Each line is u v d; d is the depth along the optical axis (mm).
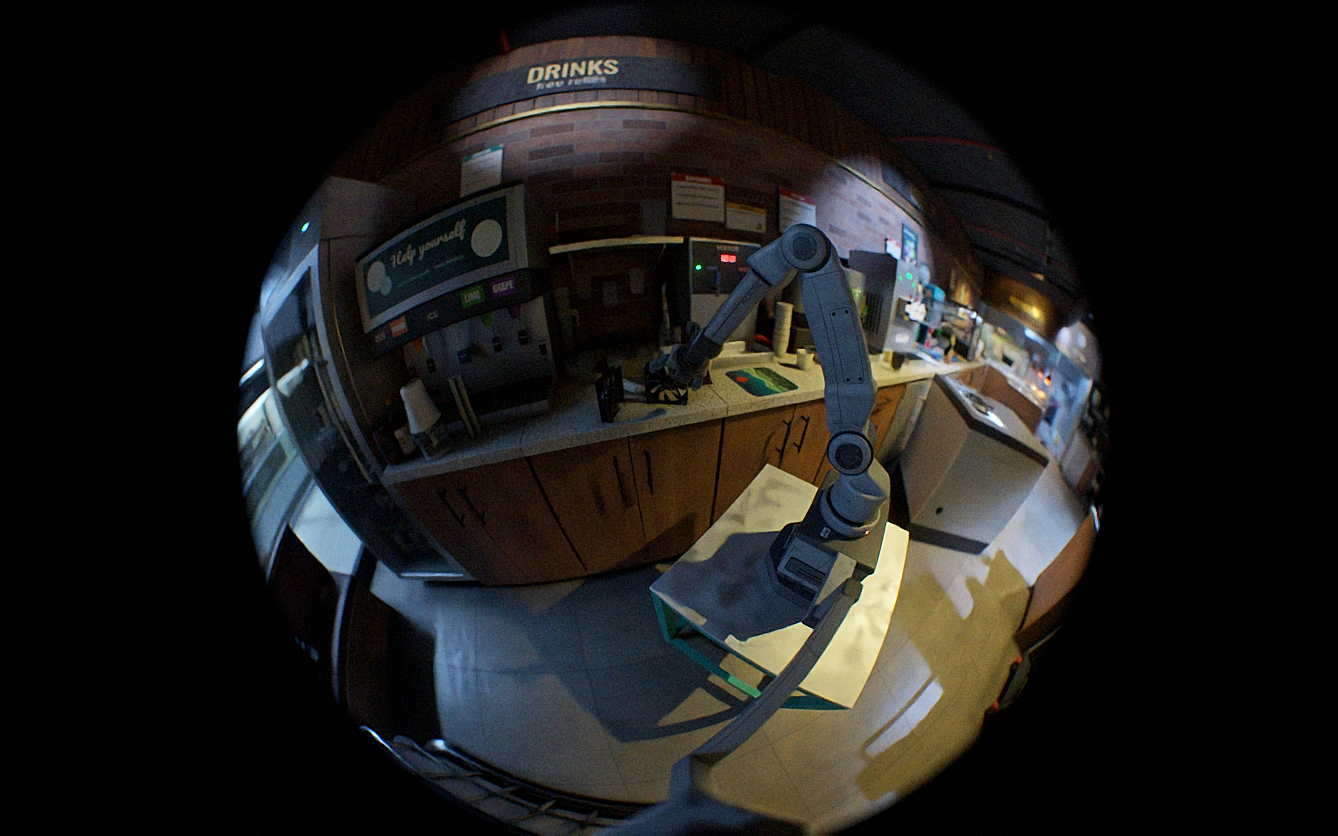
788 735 463
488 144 484
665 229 1063
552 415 757
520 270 553
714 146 821
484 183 611
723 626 436
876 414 1166
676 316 1202
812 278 277
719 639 413
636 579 1188
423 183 438
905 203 1129
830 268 254
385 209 300
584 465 760
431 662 546
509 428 704
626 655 854
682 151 817
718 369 1011
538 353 876
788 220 1140
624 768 374
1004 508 636
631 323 1291
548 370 923
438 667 543
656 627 976
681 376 552
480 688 552
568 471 753
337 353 297
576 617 991
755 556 574
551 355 898
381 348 455
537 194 771
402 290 411
